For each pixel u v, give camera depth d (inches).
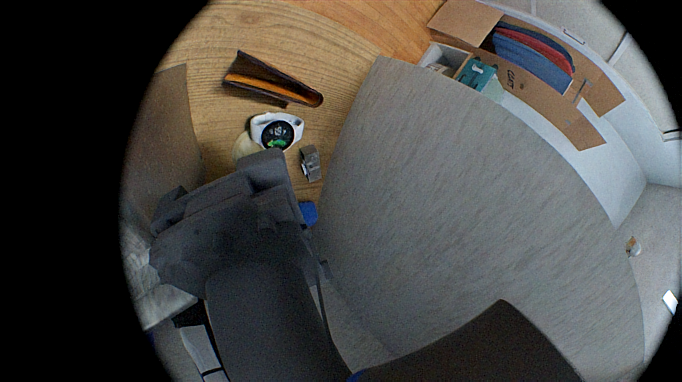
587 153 32.54
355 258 12.99
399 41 32.59
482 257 7.18
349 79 7.99
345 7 16.32
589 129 21.14
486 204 6.64
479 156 6.36
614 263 3.15
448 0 22.13
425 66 43.11
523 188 5.59
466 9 22.58
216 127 3.92
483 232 6.95
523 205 5.72
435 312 9.49
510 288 6.56
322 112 8.61
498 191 6.23
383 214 10.12
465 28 26.71
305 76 5.99
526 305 6.13
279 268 2.09
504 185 6.03
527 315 6.11
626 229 22.42
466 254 7.62
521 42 23.47
